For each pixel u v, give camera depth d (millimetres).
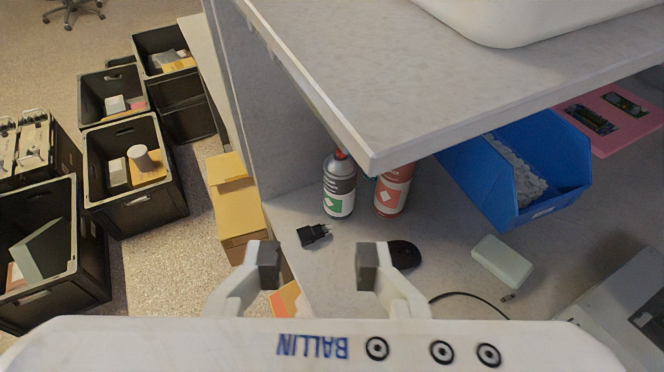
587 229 718
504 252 658
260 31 279
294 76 238
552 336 115
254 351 109
